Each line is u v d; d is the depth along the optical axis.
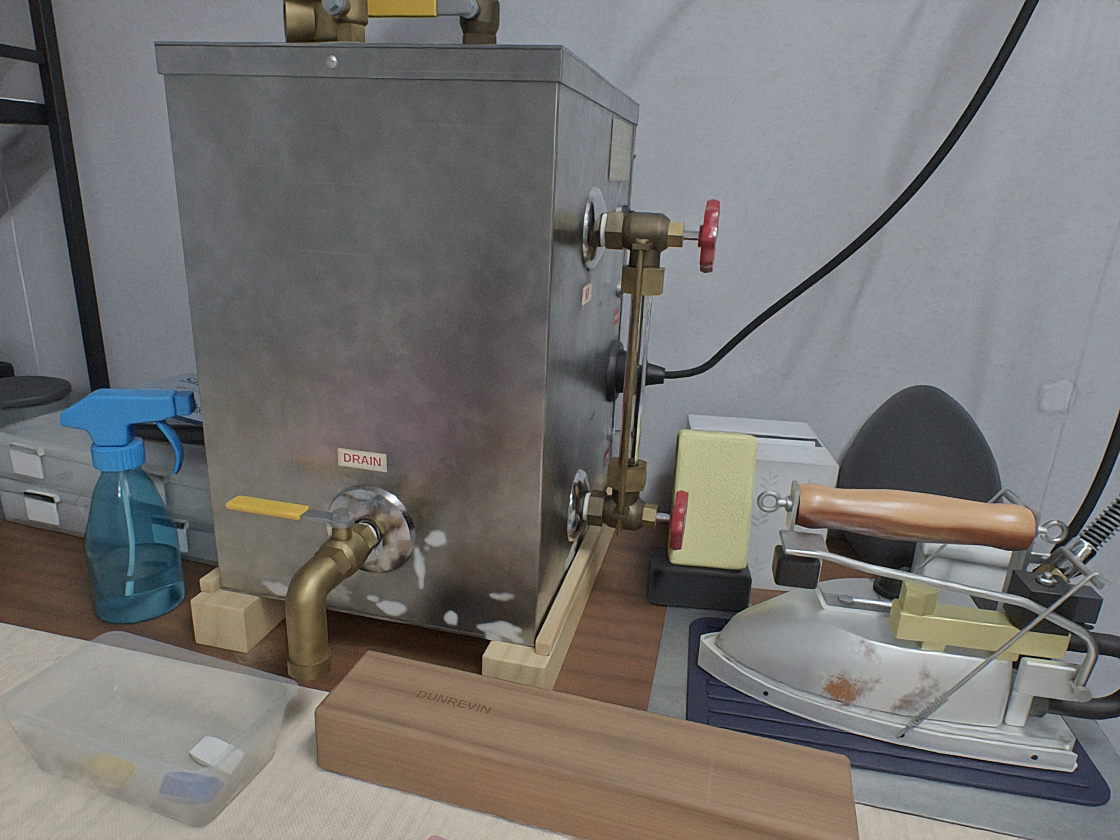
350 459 0.507
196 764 0.444
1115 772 0.481
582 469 0.620
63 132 0.823
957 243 0.696
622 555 0.732
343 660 0.556
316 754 0.456
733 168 0.723
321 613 0.443
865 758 0.478
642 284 0.527
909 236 0.704
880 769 0.471
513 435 0.473
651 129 0.729
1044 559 0.483
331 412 0.500
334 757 0.436
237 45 0.437
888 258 0.714
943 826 0.426
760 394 0.782
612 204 0.611
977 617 0.473
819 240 0.724
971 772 0.470
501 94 0.412
